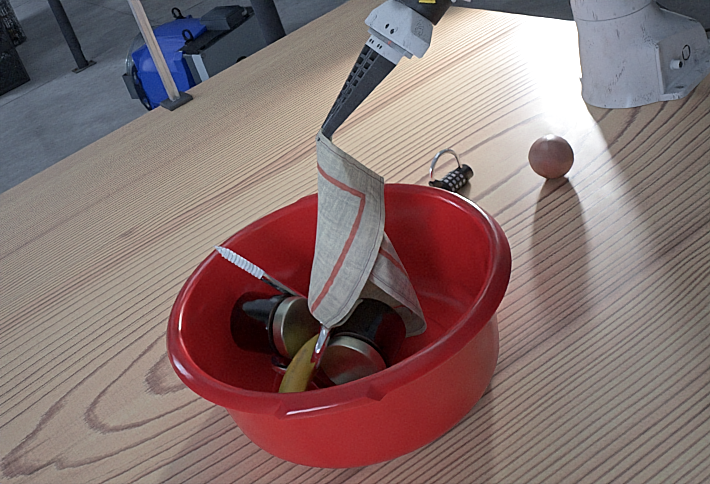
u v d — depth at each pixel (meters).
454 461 0.917
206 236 1.510
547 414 0.926
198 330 1.103
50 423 1.220
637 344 0.963
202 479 1.025
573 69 1.547
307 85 1.918
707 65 1.381
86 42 6.320
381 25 0.982
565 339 1.008
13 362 1.389
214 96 2.063
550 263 1.129
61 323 1.438
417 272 1.174
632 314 1.003
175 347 1.021
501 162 1.374
